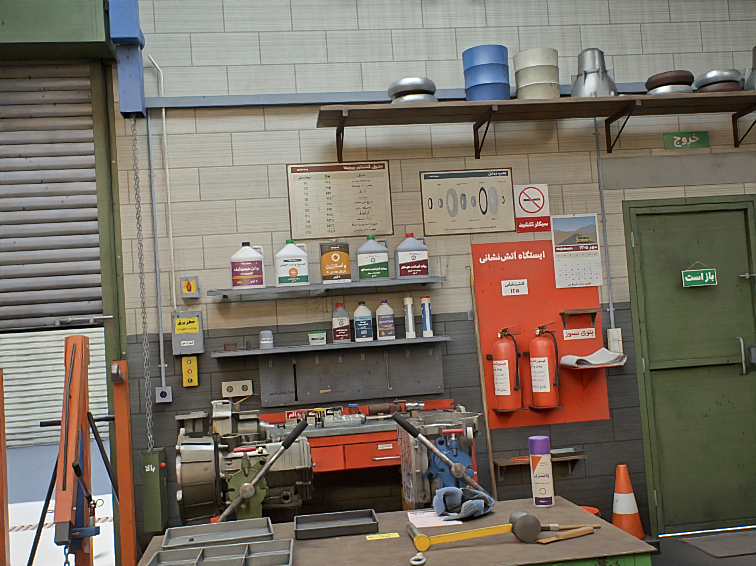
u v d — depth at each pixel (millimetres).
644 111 5160
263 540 2366
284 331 4958
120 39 4559
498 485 5069
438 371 5033
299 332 4969
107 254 4766
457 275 5118
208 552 2270
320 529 2423
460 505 2621
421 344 5030
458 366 5083
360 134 5094
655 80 5024
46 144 4782
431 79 5175
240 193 4975
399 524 2521
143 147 4917
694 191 5357
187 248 4914
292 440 2730
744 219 5436
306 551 2286
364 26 5140
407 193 5109
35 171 4764
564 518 2458
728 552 4755
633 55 5361
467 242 5140
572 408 5157
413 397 5034
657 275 5334
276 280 4795
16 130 4765
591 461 5155
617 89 5279
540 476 2631
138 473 4797
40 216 4741
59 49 4623
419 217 5110
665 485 5252
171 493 4814
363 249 4861
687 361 5283
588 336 5199
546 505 2625
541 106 4856
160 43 4969
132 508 4096
